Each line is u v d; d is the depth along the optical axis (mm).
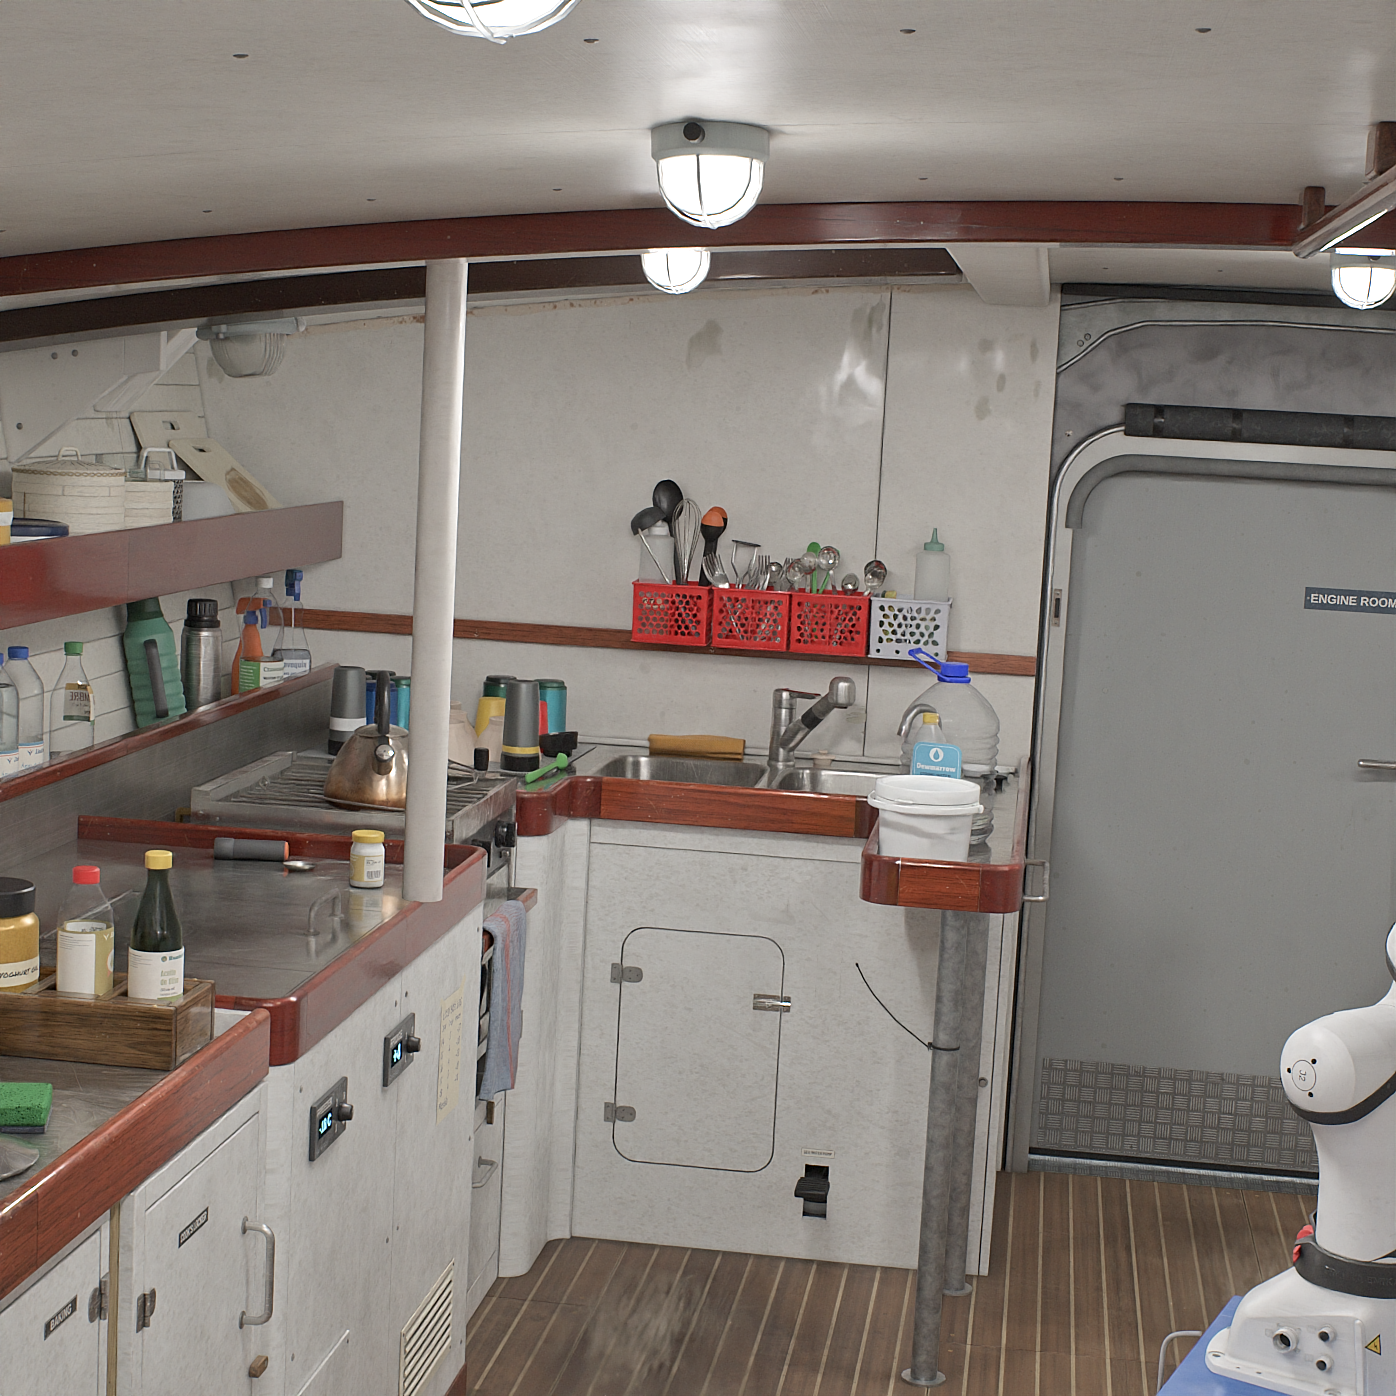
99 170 2631
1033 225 3327
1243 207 3287
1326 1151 2488
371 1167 3603
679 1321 4759
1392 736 5663
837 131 2496
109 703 5067
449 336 3681
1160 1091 5826
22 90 2032
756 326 5653
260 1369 3112
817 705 5537
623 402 5714
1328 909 5727
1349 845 5704
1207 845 5749
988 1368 4605
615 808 5059
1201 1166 5832
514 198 3185
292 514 5442
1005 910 4332
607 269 4282
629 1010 5133
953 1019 4436
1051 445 5622
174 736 4774
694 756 5681
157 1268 2743
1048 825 5694
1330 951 5737
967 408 5607
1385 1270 2474
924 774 4699
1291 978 5757
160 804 4739
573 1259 5066
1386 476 5488
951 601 5571
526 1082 4905
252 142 2463
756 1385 4470
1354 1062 2410
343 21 1754
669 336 5682
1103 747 5756
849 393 5641
